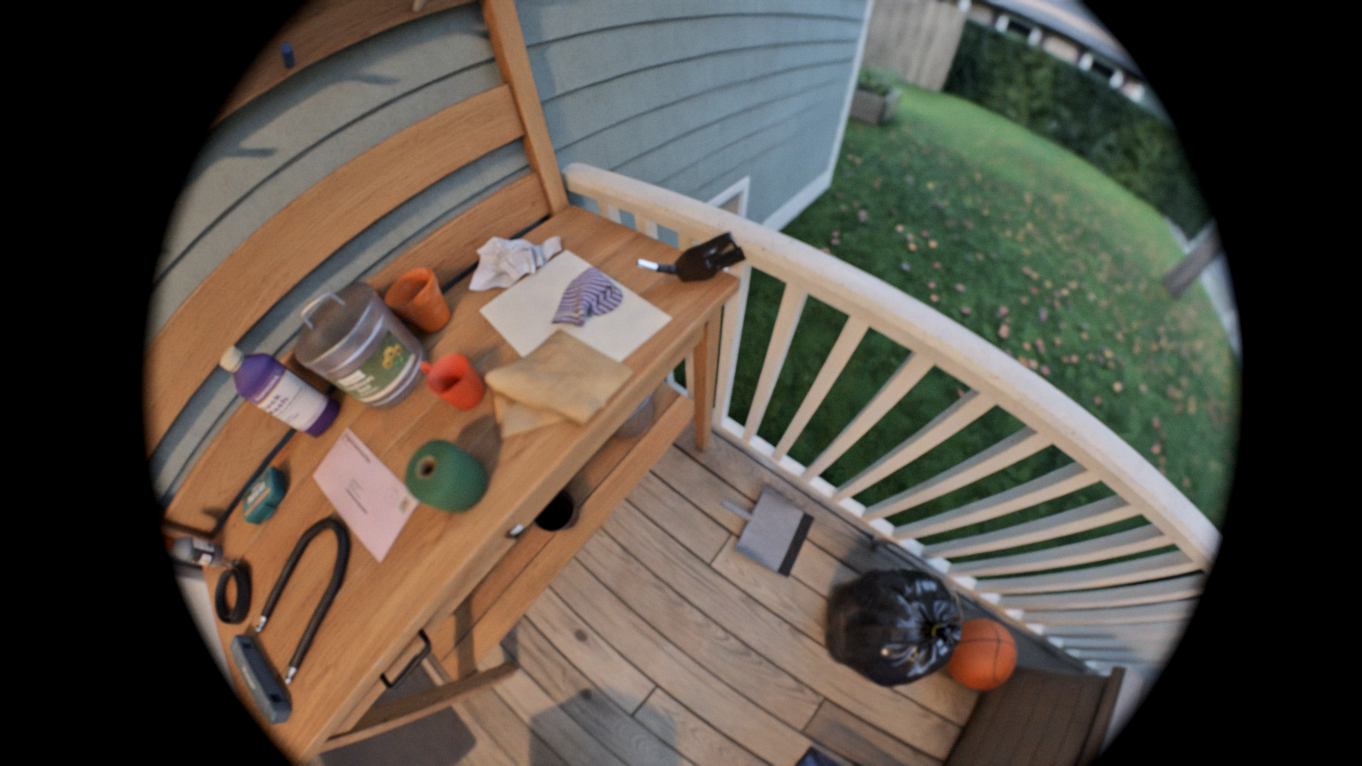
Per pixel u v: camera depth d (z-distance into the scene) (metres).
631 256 0.622
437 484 0.323
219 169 0.203
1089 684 0.451
